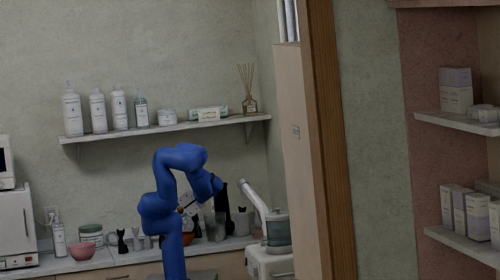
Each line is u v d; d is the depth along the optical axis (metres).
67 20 5.864
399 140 3.206
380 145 3.197
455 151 3.222
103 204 5.981
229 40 6.033
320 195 3.214
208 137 6.056
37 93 5.867
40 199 5.916
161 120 5.850
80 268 5.534
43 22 5.842
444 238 3.072
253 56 6.064
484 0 2.532
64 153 5.920
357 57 3.163
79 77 5.901
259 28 5.921
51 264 5.597
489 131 2.699
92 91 5.920
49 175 5.915
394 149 3.206
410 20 3.164
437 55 3.187
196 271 5.555
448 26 3.186
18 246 5.514
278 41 5.559
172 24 5.969
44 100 5.877
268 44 5.770
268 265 4.698
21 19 5.820
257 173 6.123
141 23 5.938
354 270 3.203
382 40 3.172
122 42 5.928
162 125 5.853
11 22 5.811
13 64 5.831
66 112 5.751
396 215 3.224
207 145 6.059
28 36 5.834
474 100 3.220
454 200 3.088
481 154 3.238
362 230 3.209
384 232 3.221
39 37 5.845
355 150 3.185
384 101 3.188
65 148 5.919
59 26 5.859
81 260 5.612
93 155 5.949
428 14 3.172
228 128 6.072
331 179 3.167
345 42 3.153
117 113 5.812
